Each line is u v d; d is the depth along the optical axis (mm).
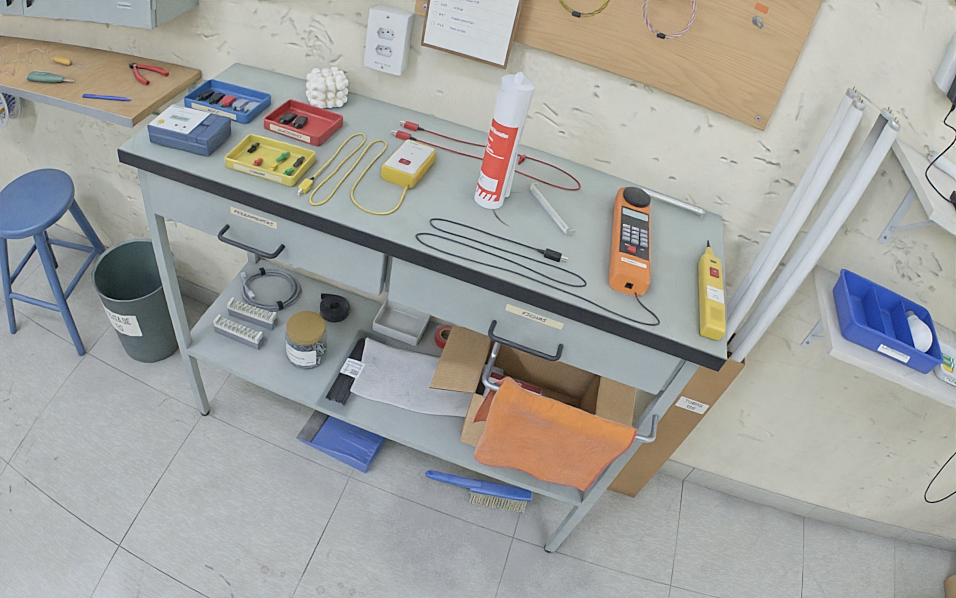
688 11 861
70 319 1508
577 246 950
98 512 1282
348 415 1304
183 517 1340
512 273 879
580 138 1093
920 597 1440
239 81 1134
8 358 1499
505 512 1527
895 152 859
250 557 1314
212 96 1054
